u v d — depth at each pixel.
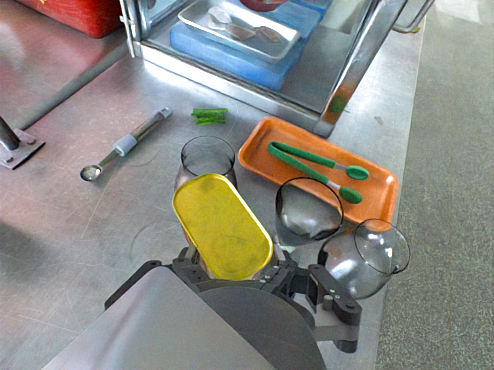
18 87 0.479
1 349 0.288
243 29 0.544
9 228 0.352
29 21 0.578
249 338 0.085
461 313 1.087
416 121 1.695
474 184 1.478
